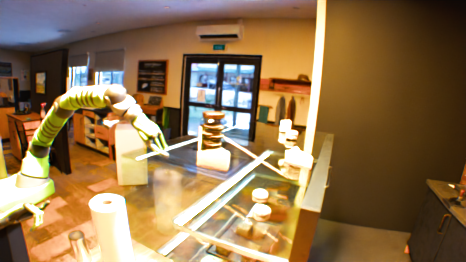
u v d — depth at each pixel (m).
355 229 2.535
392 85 2.281
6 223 0.545
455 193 1.491
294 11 3.822
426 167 2.209
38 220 0.560
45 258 1.480
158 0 3.569
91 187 2.930
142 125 0.679
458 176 2.037
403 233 2.341
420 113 2.183
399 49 2.184
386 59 2.266
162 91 5.618
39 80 3.253
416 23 2.039
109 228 0.630
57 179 2.906
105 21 4.774
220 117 0.850
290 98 4.505
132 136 3.104
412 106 2.214
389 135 2.365
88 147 4.508
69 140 4.887
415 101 2.192
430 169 2.188
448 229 1.268
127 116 0.672
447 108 2.029
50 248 1.593
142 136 0.677
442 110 2.059
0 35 5.435
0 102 3.869
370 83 2.380
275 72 4.548
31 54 9.011
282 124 1.536
